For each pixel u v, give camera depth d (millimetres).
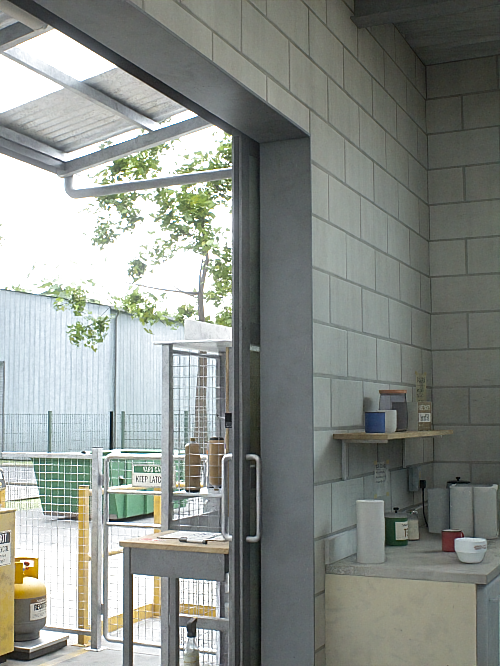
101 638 6066
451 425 4996
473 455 4933
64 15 2416
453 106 5123
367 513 3489
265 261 3530
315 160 3546
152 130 5781
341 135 3844
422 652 3283
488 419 4914
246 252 3515
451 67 5145
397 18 3999
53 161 5940
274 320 3496
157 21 2478
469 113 5082
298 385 3435
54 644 5699
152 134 5786
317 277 3519
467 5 3865
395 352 4438
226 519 3461
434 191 5133
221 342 4228
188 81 2909
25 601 5620
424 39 4847
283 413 3451
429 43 4899
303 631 3353
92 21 2456
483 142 5037
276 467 3447
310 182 3477
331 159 3713
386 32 4525
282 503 3426
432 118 5168
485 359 4945
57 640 5710
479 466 4915
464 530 4163
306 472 3396
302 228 3476
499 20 4635
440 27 4746
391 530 3947
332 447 3595
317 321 3504
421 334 4894
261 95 3104
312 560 3360
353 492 3804
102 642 5958
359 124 4071
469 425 4956
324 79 3677
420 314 4892
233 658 3368
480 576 3219
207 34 2757
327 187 3661
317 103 3592
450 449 4987
